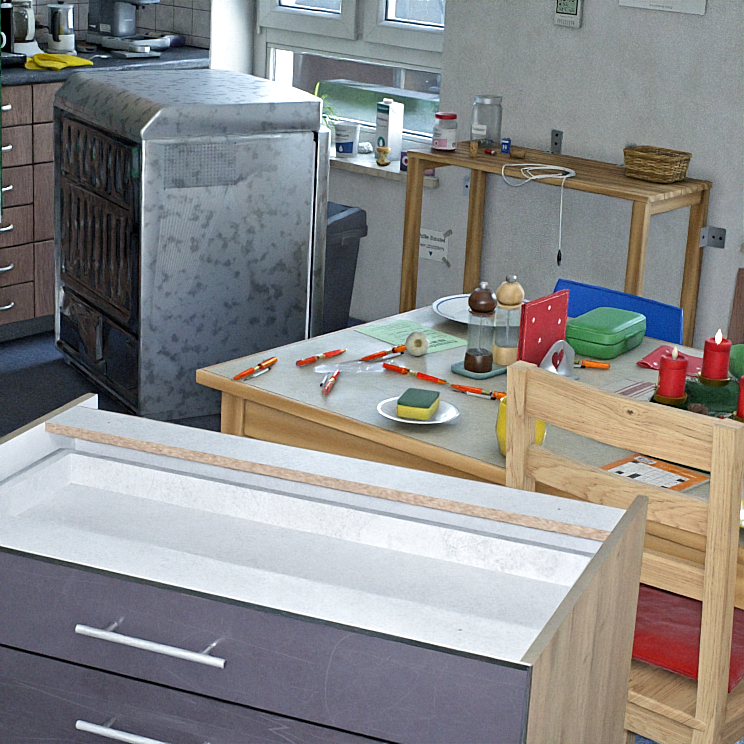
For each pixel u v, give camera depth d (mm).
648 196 4774
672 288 5233
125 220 4983
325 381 3168
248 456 2391
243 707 1959
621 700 2376
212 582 1980
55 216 5498
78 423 2487
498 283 5668
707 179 5077
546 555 2266
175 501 2469
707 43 4986
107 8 6150
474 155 5224
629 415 2479
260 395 3097
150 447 2429
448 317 3554
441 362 3324
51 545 2058
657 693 2643
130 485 2492
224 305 5075
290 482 2456
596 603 2095
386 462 2985
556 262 5497
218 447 2420
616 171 5132
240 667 1945
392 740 1893
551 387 2576
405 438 2888
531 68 5408
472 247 5646
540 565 2273
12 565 2032
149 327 4967
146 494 2485
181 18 6380
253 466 2372
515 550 2281
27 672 2067
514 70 5452
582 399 2533
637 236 4817
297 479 2351
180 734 2004
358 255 6051
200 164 4899
